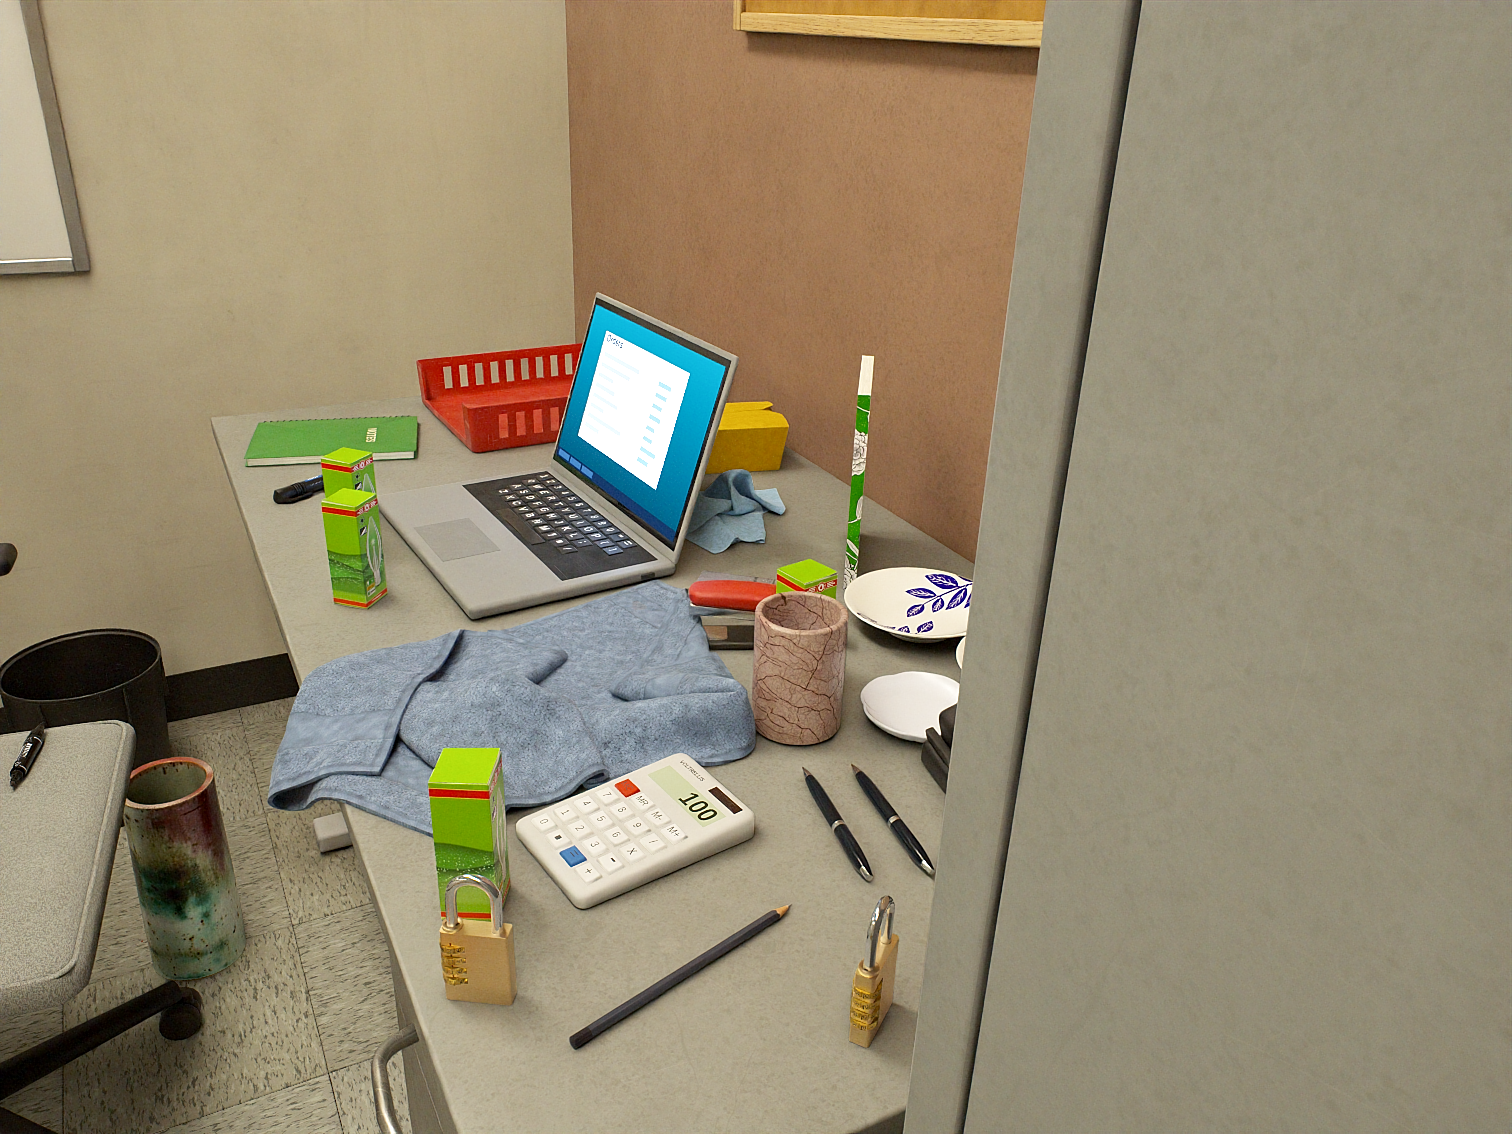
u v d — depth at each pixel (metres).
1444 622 0.170
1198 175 0.195
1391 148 0.165
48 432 1.973
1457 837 0.174
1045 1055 0.276
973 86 1.172
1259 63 0.181
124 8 1.796
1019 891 0.274
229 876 1.666
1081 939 0.257
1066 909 0.259
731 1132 0.624
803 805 0.885
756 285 1.641
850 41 1.344
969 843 0.289
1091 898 0.251
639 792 0.865
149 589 2.150
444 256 2.164
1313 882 0.199
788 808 0.881
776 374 1.634
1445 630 0.170
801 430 1.599
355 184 2.045
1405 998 0.187
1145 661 0.225
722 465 1.517
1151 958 0.238
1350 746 0.188
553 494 1.392
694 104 1.714
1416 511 0.171
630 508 1.309
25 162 1.804
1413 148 0.163
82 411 1.985
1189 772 0.220
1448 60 0.156
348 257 2.087
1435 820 0.177
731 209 1.669
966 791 0.286
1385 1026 0.191
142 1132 1.444
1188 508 0.209
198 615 2.211
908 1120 0.341
